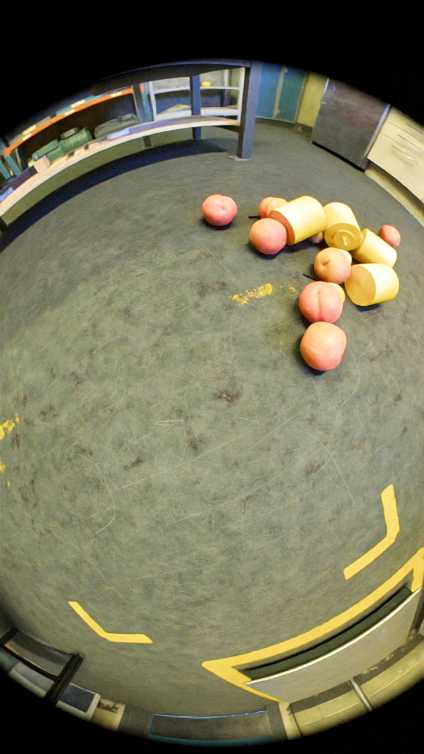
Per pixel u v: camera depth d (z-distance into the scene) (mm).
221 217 338
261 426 333
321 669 177
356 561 301
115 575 293
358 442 332
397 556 298
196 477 322
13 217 448
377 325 362
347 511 316
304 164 473
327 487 322
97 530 305
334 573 298
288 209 278
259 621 282
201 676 237
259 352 347
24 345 345
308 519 315
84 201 415
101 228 387
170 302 356
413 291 385
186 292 359
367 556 302
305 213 275
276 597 292
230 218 347
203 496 318
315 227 300
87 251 376
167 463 324
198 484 321
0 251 402
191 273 365
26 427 323
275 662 251
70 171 497
